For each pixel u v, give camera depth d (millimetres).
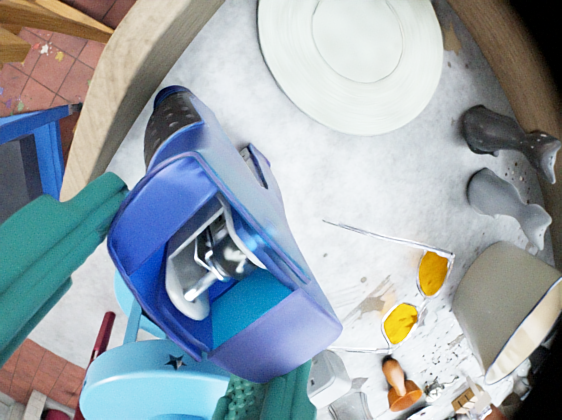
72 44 928
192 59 205
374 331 335
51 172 903
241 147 235
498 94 221
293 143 236
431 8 181
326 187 253
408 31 196
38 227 55
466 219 280
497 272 262
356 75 214
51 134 864
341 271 290
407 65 208
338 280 294
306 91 213
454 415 563
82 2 863
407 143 240
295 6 188
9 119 824
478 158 250
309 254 279
